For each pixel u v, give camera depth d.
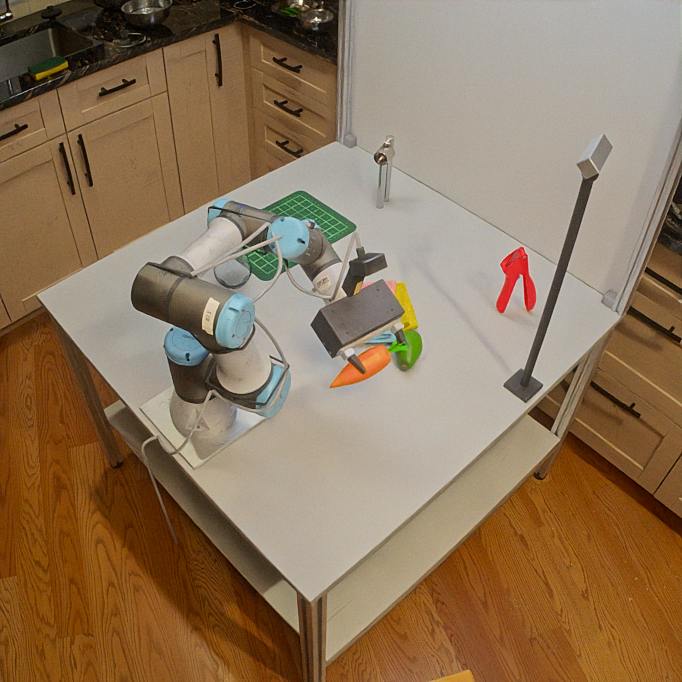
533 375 1.416
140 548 1.878
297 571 1.118
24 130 1.946
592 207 1.487
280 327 1.494
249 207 1.124
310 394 1.373
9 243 2.132
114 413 1.915
